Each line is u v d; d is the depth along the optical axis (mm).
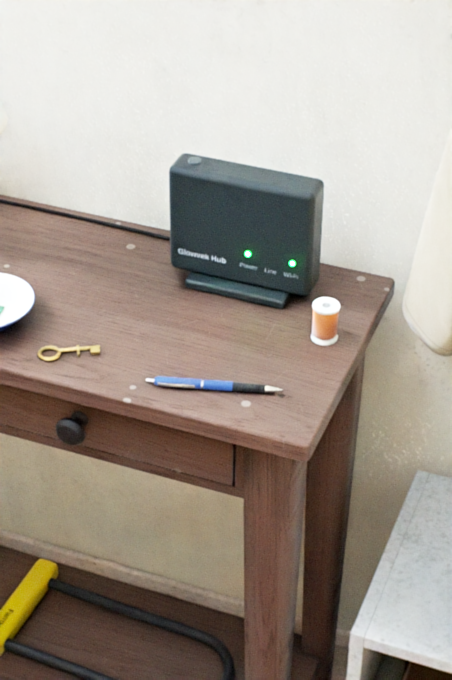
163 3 1512
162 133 1610
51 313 1518
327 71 1485
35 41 1603
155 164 1639
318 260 1521
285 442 1347
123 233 1652
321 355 1458
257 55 1506
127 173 1662
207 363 1446
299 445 1342
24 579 1972
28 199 1743
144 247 1627
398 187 1534
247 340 1479
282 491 1419
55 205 1732
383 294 1551
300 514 1485
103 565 2080
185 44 1531
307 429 1360
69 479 2016
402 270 1594
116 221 1674
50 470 2020
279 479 1411
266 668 1596
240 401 1395
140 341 1476
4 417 1535
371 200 1556
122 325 1500
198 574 2029
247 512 1456
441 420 1697
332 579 1795
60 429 1465
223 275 1545
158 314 1517
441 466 1739
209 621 1946
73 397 1420
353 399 1621
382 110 1487
